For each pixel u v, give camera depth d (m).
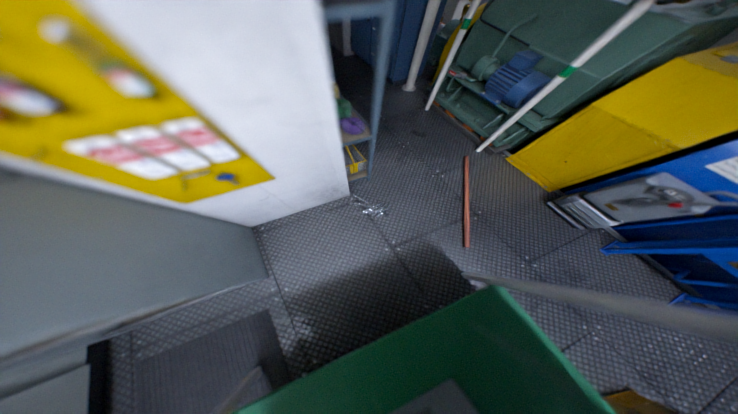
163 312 0.730
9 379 0.557
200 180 0.527
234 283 0.674
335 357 0.781
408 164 1.310
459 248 1.021
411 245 1.024
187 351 0.777
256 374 0.708
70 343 0.617
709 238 0.769
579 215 1.022
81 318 0.304
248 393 0.718
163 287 0.446
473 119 1.389
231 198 0.693
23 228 0.302
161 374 0.741
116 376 0.738
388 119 1.546
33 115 0.269
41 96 0.243
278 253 0.988
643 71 0.853
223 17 0.253
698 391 0.751
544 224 1.103
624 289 0.935
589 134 0.934
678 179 0.754
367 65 1.969
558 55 0.912
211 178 0.536
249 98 0.369
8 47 0.208
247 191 0.688
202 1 0.234
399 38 1.375
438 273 0.954
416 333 0.647
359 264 0.968
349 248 1.008
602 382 0.759
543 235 1.068
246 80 0.337
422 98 1.702
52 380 0.608
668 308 0.315
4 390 0.542
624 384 0.757
